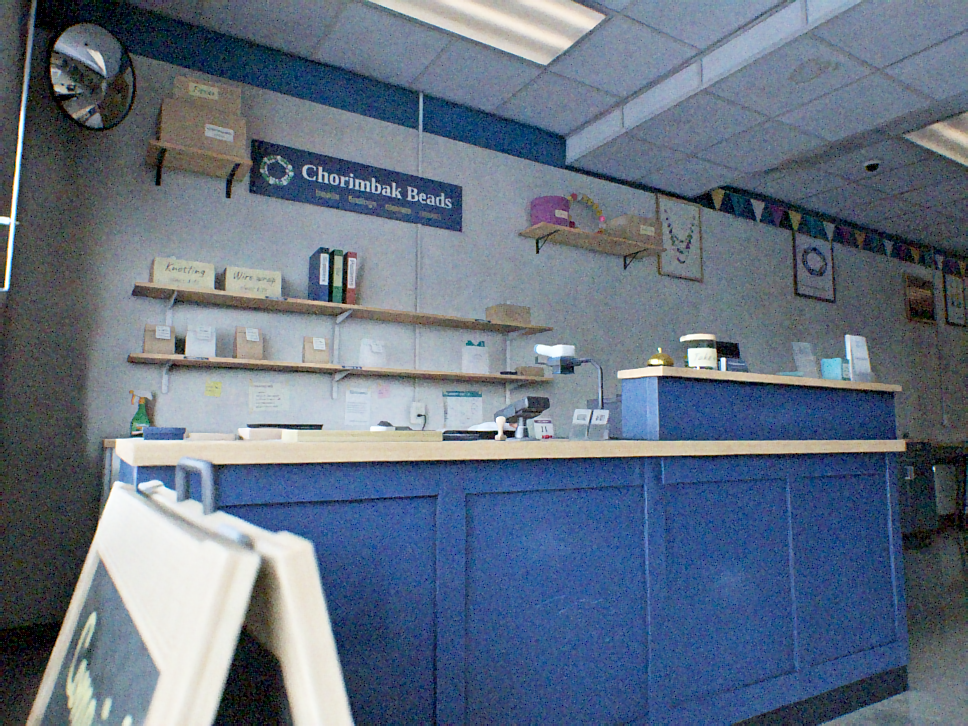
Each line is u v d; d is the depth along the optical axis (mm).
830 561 2221
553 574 1622
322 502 1341
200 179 3343
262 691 488
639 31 3441
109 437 3023
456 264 4090
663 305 5020
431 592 1447
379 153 3887
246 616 447
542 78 3903
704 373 1921
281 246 3527
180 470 632
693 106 3807
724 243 5474
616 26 3401
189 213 3300
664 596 1792
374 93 3908
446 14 3319
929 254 7262
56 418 2924
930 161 5060
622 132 4144
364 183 3802
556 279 4496
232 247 3393
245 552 343
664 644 1775
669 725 1756
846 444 2264
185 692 319
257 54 3561
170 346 3024
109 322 3069
